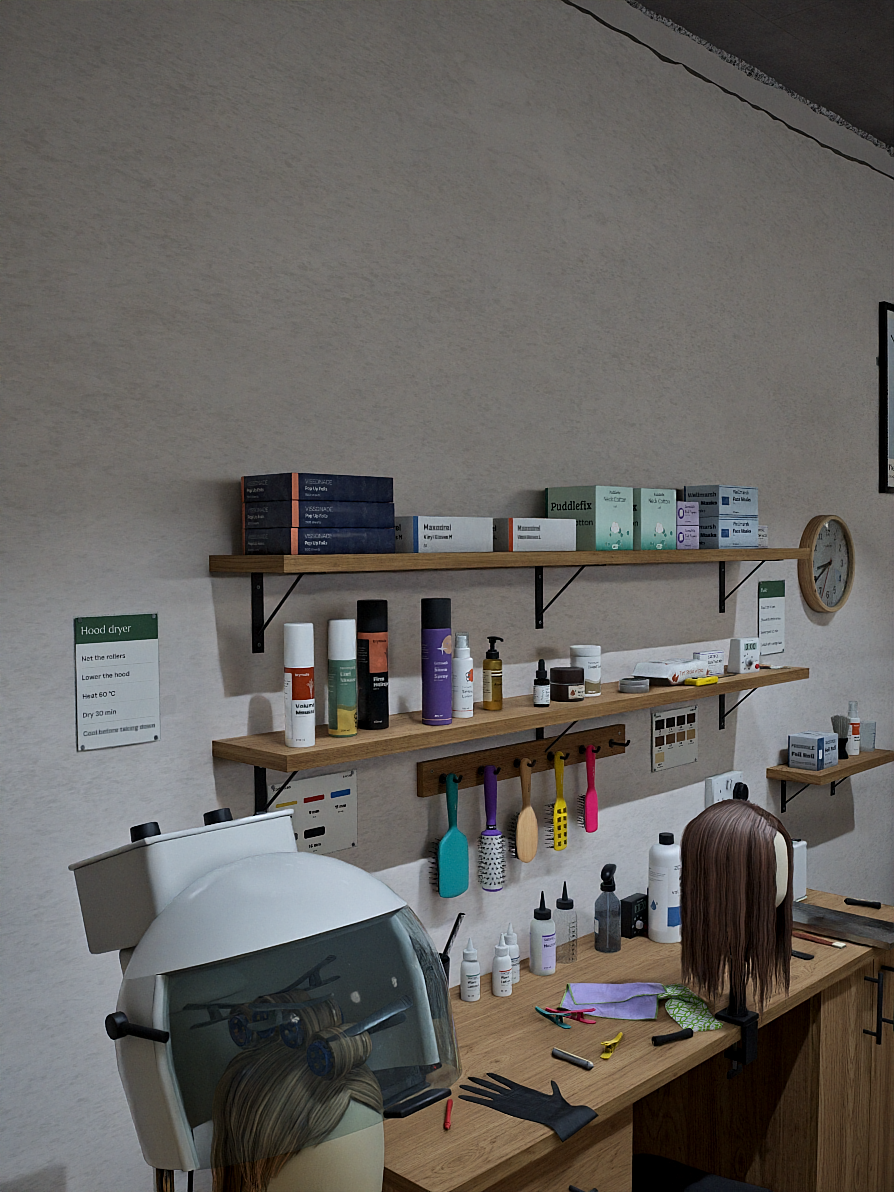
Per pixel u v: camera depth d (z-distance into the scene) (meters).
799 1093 2.539
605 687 2.713
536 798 2.628
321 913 1.189
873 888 3.908
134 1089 1.169
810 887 3.580
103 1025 1.866
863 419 3.771
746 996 2.372
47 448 1.780
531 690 2.608
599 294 2.756
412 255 2.320
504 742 2.547
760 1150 2.611
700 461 3.080
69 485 1.808
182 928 1.195
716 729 3.165
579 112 2.690
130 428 1.882
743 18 2.964
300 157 2.114
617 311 2.807
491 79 2.474
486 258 2.474
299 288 2.120
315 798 2.167
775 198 3.342
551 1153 1.852
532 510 2.597
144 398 1.899
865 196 3.762
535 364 2.595
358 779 2.247
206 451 1.986
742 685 2.853
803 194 3.462
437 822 2.404
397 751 2.031
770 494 3.347
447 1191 1.655
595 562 2.421
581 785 2.745
